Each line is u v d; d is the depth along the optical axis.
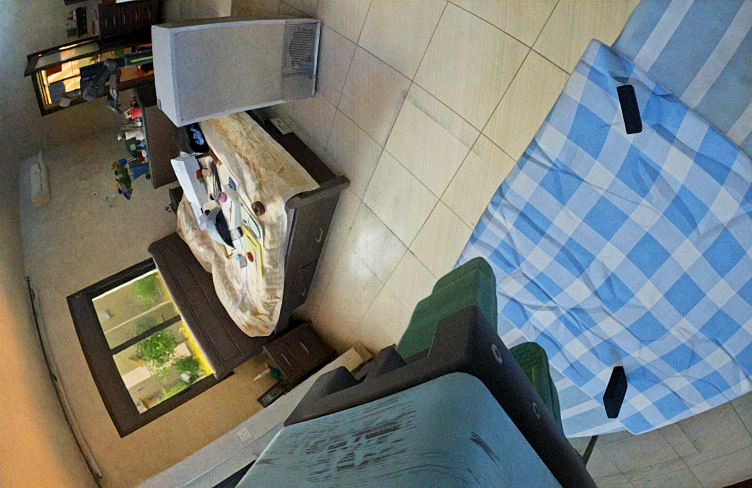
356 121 1.763
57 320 2.508
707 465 0.855
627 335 0.300
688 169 0.208
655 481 1.103
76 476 1.543
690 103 0.188
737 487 0.683
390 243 1.953
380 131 1.671
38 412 1.575
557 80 0.985
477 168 1.367
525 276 0.378
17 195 2.993
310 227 2.119
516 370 0.061
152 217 3.787
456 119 1.343
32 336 2.166
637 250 0.268
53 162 3.625
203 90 1.381
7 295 1.923
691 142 0.199
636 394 0.306
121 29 3.209
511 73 1.093
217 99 1.464
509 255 0.384
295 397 2.253
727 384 0.211
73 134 3.951
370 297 2.327
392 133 1.622
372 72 1.549
